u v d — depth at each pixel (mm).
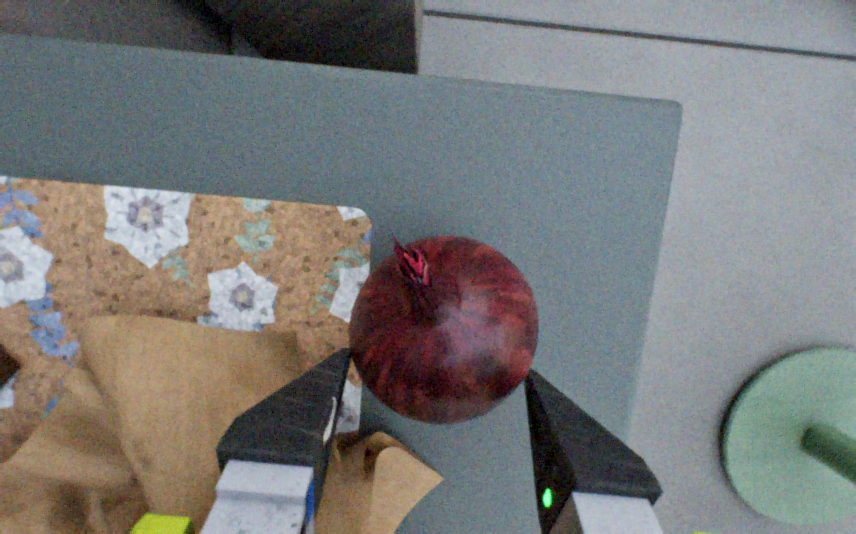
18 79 185
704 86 700
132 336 166
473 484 219
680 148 714
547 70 690
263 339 199
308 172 194
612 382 213
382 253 200
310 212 192
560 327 208
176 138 190
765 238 740
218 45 641
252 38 588
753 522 824
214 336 192
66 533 194
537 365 210
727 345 768
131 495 206
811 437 763
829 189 730
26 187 188
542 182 197
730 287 752
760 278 751
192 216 191
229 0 477
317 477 119
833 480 792
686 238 737
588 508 111
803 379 760
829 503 799
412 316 134
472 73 687
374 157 194
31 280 194
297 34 559
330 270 197
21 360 199
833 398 767
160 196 190
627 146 196
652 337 762
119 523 195
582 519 109
